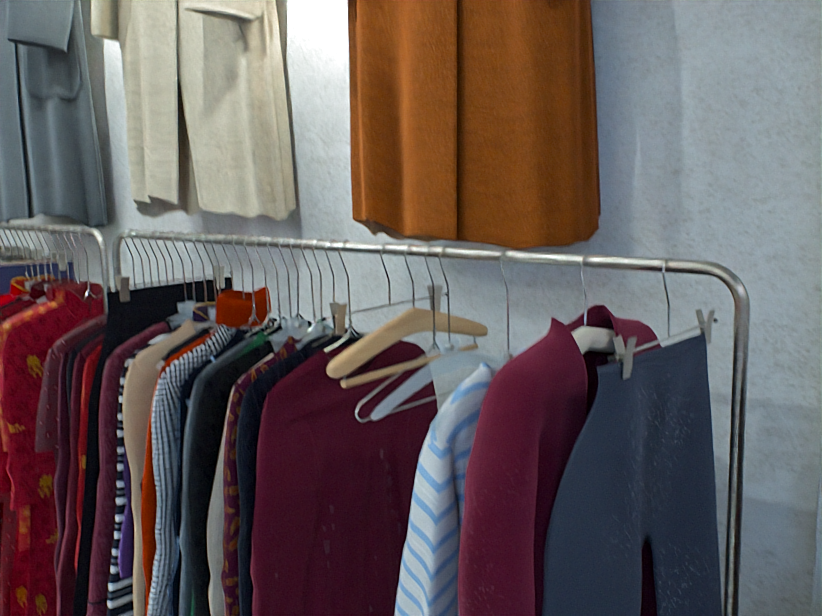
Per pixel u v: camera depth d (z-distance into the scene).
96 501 1.868
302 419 1.539
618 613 1.127
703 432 1.291
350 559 1.664
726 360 1.602
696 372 1.271
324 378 1.569
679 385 1.236
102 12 2.250
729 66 1.532
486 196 1.693
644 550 1.394
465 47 1.659
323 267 2.245
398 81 1.761
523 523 1.111
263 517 1.484
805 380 1.518
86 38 2.805
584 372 1.220
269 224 2.357
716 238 1.585
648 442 1.204
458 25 1.656
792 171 1.488
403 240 2.061
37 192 2.730
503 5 1.619
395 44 1.746
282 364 1.537
